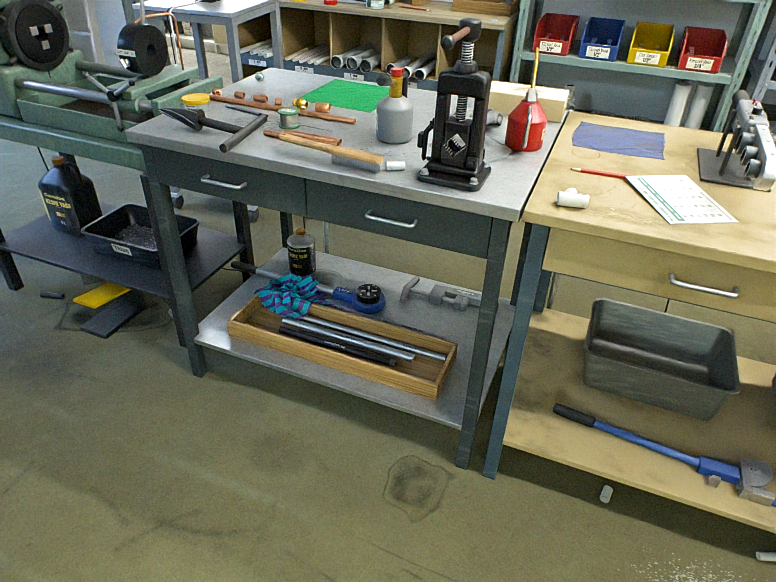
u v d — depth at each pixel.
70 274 2.386
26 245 2.160
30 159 3.336
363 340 1.776
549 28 2.613
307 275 2.041
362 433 1.735
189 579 1.360
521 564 1.411
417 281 2.077
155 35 1.682
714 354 1.735
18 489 1.546
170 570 1.376
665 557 1.436
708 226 1.090
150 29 1.659
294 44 3.034
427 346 1.779
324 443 1.700
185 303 1.733
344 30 2.922
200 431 1.725
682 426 1.569
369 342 1.770
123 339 2.059
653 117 2.773
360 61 2.817
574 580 1.382
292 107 1.477
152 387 1.869
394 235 1.301
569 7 2.665
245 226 2.173
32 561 1.385
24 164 3.276
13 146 3.488
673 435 1.542
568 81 2.835
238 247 2.188
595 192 1.200
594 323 1.837
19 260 2.462
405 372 1.703
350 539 1.453
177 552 1.413
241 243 2.213
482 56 2.918
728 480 1.415
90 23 3.477
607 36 2.540
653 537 1.480
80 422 1.741
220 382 1.896
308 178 1.285
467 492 1.576
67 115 1.723
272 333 1.754
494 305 1.296
